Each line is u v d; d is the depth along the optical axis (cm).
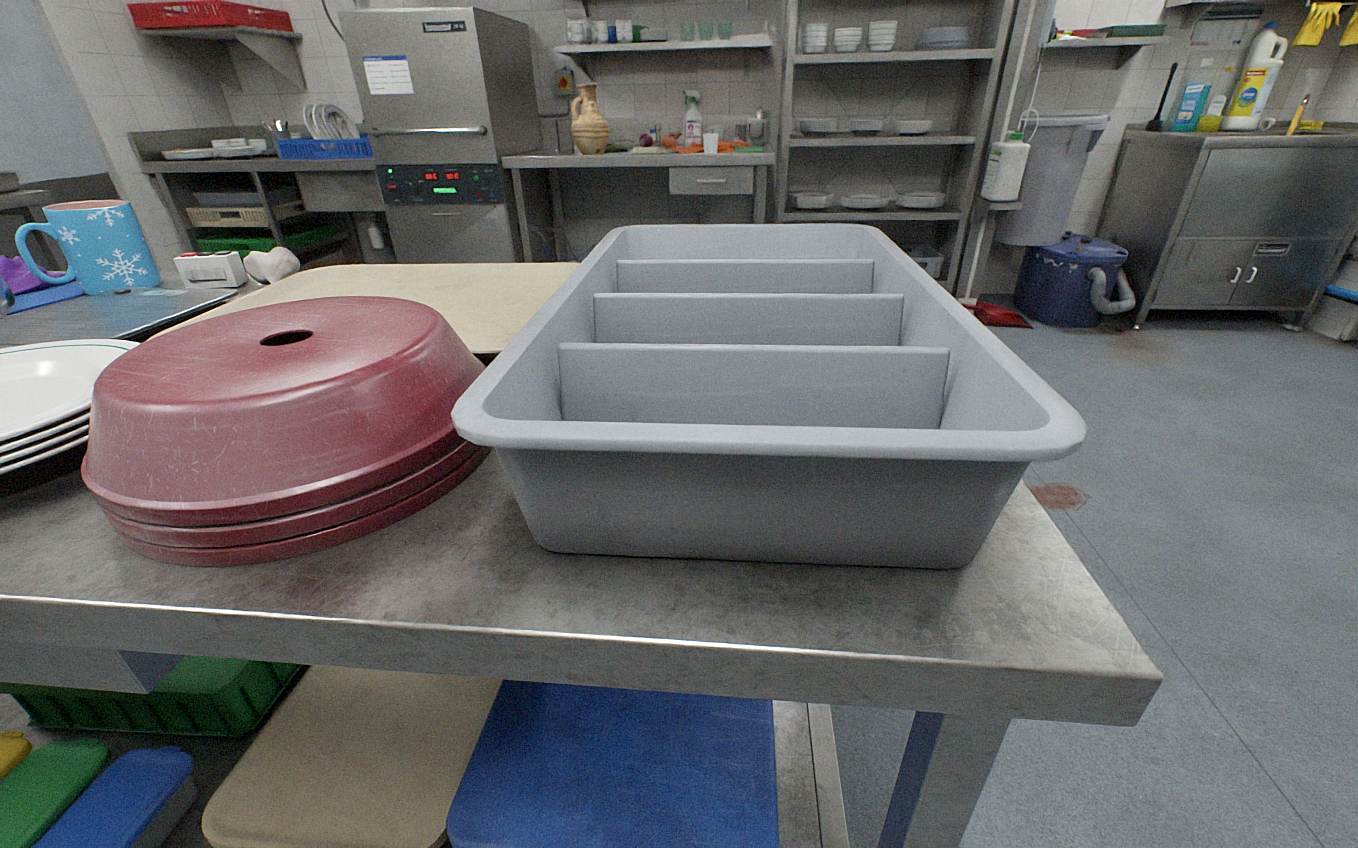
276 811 83.2
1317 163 261.2
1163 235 285.1
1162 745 113.3
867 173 338.5
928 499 30.4
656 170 349.2
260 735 91.8
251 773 87.9
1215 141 259.9
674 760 69.6
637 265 62.1
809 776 88.1
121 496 33.9
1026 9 260.0
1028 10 260.1
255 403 33.5
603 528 33.7
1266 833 99.6
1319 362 265.3
